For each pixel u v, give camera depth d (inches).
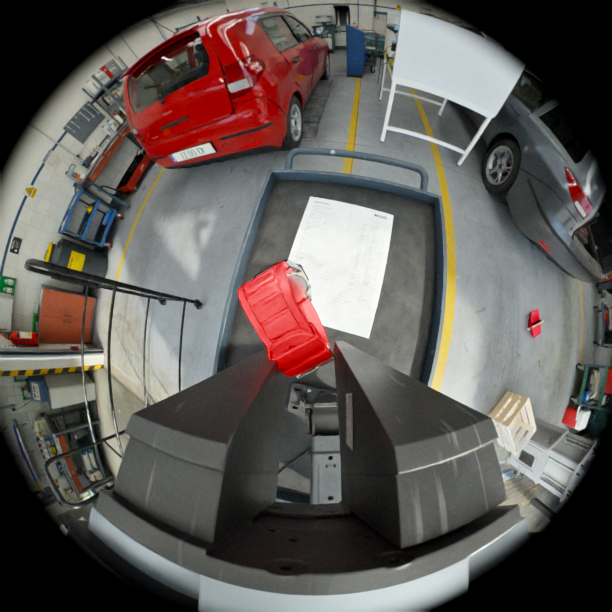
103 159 44.23
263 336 2.99
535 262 39.39
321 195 18.32
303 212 18.33
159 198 68.85
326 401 13.48
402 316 15.68
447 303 45.47
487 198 46.02
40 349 28.18
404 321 15.60
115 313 64.41
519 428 32.42
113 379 60.73
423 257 15.98
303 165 58.01
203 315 55.78
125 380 59.10
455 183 48.87
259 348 17.20
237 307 18.02
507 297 41.45
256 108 31.87
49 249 34.06
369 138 56.27
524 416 29.10
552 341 33.80
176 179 68.77
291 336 2.84
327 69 59.45
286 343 2.87
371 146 55.64
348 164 55.59
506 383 37.77
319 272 17.26
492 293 42.86
